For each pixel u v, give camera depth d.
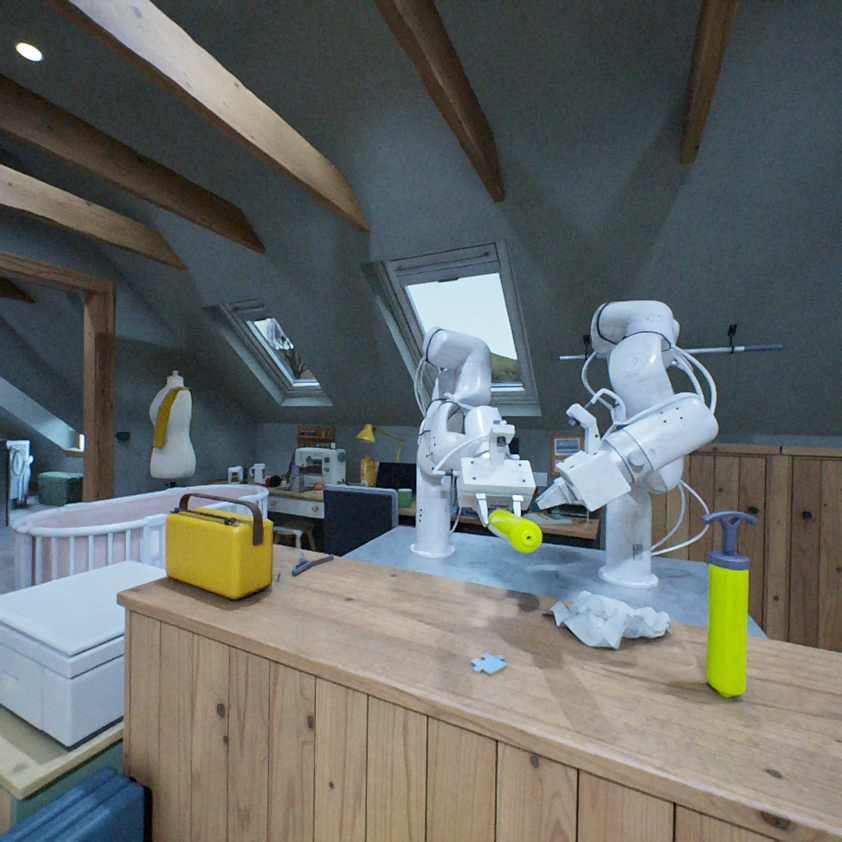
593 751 0.433
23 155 2.313
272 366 3.358
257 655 0.662
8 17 1.526
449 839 0.520
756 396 2.092
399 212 1.915
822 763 0.420
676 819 0.415
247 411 3.779
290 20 1.490
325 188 1.731
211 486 2.805
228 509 2.285
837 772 0.410
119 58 1.694
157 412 2.774
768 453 2.236
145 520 1.856
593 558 1.138
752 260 1.634
